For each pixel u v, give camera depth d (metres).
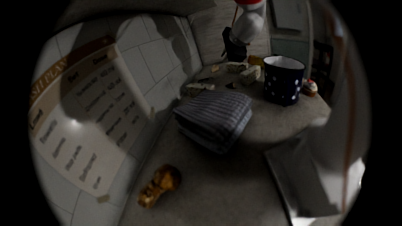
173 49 0.421
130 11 0.175
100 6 0.063
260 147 0.200
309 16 0.348
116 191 0.164
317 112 0.182
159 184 0.163
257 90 0.349
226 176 0.183
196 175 0.203
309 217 0.051
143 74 0.278
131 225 0.127
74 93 0.094
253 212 0.116
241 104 0.220
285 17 0.521
